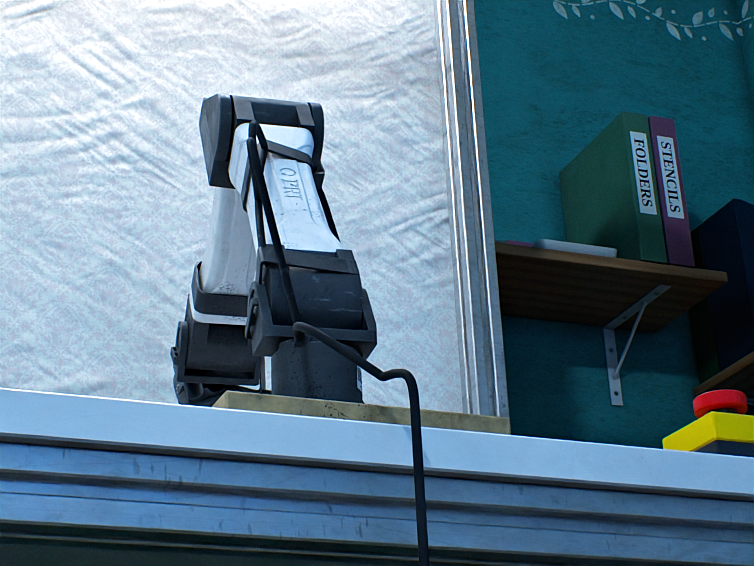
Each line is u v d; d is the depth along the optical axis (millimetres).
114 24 1804
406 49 1960
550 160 2888
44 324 1618
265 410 934
